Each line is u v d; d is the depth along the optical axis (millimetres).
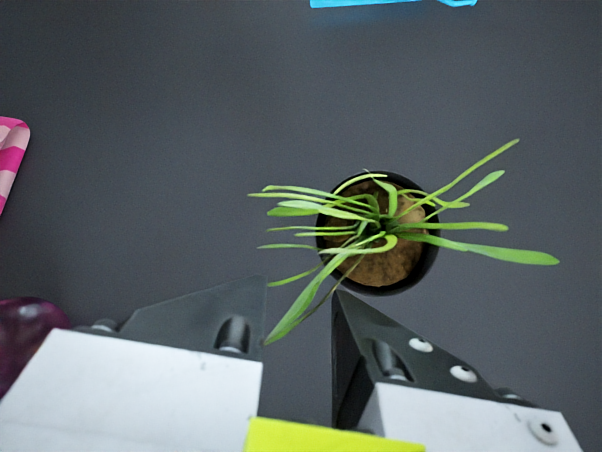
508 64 413
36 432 68
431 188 373
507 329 329
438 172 378
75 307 354
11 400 72
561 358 320
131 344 87
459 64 416
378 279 190
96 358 82
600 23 424
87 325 348
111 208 383
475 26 431
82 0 473
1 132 394
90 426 71
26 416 70
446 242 145
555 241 351
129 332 94
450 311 336
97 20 462
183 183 388
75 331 90
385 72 418
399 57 423
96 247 371
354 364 112
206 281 355
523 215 360
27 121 421
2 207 383
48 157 405
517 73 409
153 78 431
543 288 338
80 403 74
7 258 372
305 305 140
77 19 464
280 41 438
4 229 382
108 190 390
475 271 346
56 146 409
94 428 71
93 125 415
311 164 387
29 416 71
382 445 67
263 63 430
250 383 85
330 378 324
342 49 430
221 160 394
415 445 68
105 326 94
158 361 85
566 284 338
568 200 362
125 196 387
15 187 396
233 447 73
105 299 355
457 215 363
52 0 476
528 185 369
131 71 435
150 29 453
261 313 120
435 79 412
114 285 358
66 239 375
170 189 387
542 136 384
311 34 439
